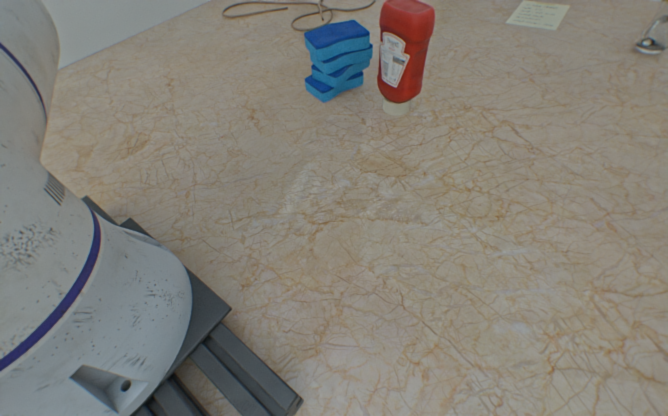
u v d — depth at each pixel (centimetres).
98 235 22.7
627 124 47.0
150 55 79.3
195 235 41.7
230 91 64.3
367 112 55.2
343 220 40.9
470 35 69.5
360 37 51.6
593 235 36.1
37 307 17.7
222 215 43.5
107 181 50.3
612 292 31.9
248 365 27.1
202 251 40.0
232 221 42.6
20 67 22.2
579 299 31.8
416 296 33.6
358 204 42.4
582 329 30.0
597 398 26.6
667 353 28.1
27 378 18.9
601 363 28.1
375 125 52.7
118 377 25.7
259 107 59.6
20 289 16.7
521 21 71.2
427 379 28.7
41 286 17.8
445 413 26.9
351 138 51.2
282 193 45.0
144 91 67.9
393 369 29.4
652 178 40.4
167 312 26.7
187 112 60.9
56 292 18.6
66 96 69.9
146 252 28.1
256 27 84.1
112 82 72.0
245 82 66.1
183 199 46.1
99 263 21.9
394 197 42.5
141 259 26.8
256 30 82.8
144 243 29.2
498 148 46.5
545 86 55.0
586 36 64.4
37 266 17.4
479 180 42.9
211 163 50.7
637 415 25.6
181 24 90.8
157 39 85.5
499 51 64.0
